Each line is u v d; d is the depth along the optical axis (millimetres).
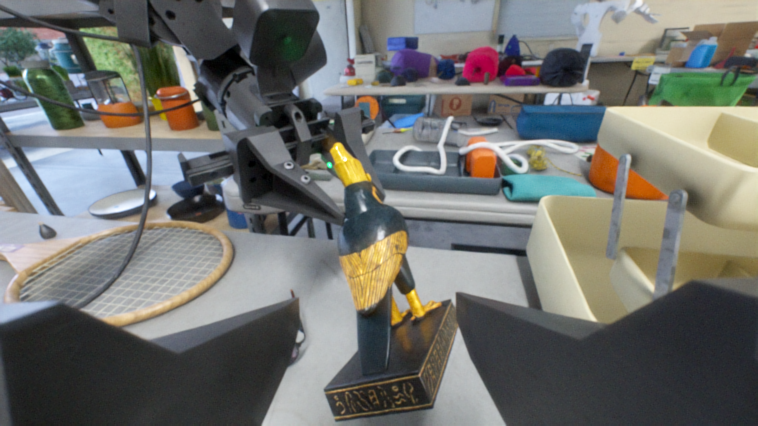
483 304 82
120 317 348
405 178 631
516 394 69
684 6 4023
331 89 2254
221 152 214
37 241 530
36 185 1088
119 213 1170
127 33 207
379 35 4918
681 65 2597
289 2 185
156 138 881
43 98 221
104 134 941
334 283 406
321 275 421
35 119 5915
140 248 498
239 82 245
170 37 222
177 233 516
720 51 2508
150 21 219
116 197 1311
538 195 558
